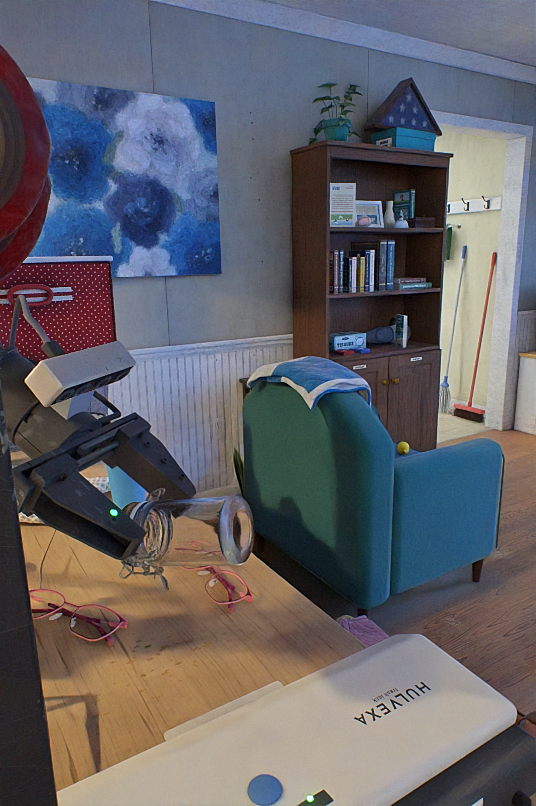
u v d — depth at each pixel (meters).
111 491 0.905
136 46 2.470
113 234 2.541
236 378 3.050
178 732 0.419
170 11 2.514
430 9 2.790
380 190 3.254
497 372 4.293
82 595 0.680
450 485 2.051
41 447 0.443
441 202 3.167
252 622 0.623
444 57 3.324
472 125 3.562
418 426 3.365
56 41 2.310
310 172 2.818
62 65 2.338
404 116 3.018
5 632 0.158
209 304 2.890
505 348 4.205
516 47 3.326
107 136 2.447
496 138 4.264
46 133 0.730
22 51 2.256
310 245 2.903
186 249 2.731
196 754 0.378
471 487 2.117
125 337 2.699
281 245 3.038
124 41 2.441
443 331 4.954
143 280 2.690
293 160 2.920
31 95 0.702
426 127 3.110
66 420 0.448
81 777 0.440
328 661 0.561
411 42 3.153
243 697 0.451
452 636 2.011
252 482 2.472
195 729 0.415
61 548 0.792
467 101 3.517
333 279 2.919
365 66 3.088
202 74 2.641
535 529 2.778
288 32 2.820
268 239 2.990
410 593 2.271
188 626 0.618
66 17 2.312
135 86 2.500
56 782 0.436
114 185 2.502
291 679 0.538
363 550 1.903
